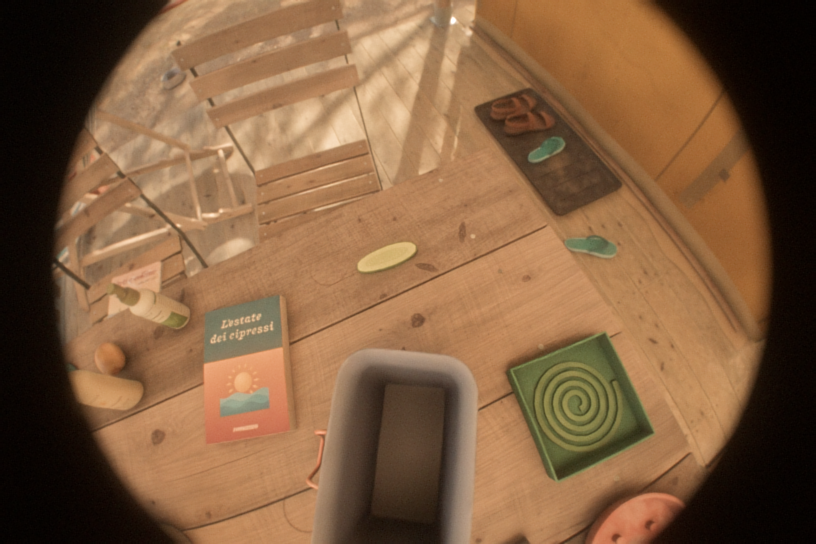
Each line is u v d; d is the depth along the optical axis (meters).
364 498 0.329
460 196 0.527
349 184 0.923
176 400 0.428
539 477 0.360
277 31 0.680
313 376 0.430
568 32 1.325
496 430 0.386
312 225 0.528
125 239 1.499
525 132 1.521
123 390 0.396
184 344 0.462
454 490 0.260
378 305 0.464
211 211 1.510
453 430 0.295
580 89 1.432
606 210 1.338
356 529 0.304
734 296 1.075
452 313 0.450
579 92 1.447
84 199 0.916
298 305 0.473
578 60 1.356
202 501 0.371
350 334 0.450
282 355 0.423
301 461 0.388
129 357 0.460
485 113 1.608
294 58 0.740
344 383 0.294
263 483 0.379
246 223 1.461
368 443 0.338
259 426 0.388
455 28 1.961
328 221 0.528
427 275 0.476
